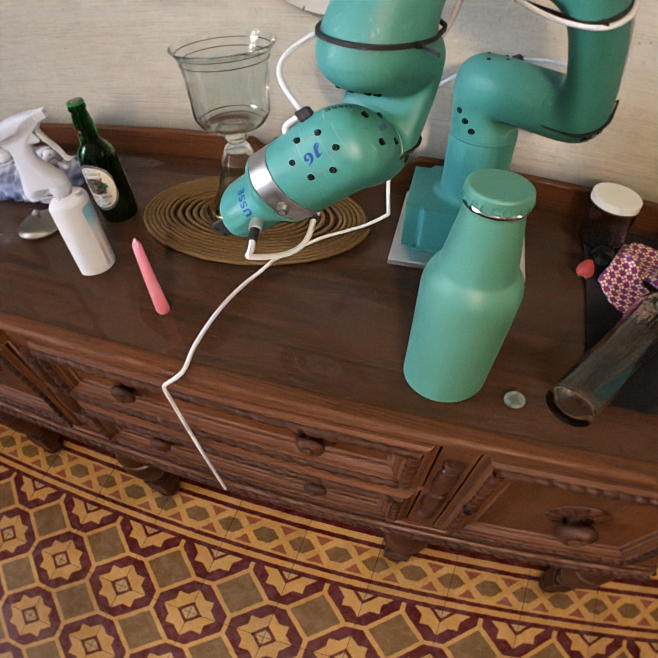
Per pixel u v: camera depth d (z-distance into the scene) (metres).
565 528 0.639
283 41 0.707
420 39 0.320
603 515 0.632
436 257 0.430
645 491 0.521
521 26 0.587
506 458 0.504
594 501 0.611
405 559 1.159
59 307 0.647
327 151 0.363
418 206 0.632
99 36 0.768
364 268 0.684
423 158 0.777
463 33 0.622
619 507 0.608
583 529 0.626
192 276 0.680
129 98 0.870
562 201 0.750
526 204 0.338
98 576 1.192
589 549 0.751
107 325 0.623
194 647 1.074
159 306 0.611
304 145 0.370
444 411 0.533
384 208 0.775
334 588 1.184
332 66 0.331
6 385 0.982
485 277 0.388
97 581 1.182
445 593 1.164
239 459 0.780
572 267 0.682
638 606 1.090
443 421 0.525
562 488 0.543
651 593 1.109
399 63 0.325
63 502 1.335
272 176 0.394
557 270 0.678
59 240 0.746
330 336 0.605
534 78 0.462
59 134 0.935
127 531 1.284
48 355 0.682
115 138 0.908
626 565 0.737
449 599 1.153
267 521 1.312
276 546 1.264
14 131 0.495
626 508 0.605
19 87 0.905
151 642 1.078
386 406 0.539
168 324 0.623
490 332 0.429
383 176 0.397
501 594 1.152
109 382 0.747
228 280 0.673
